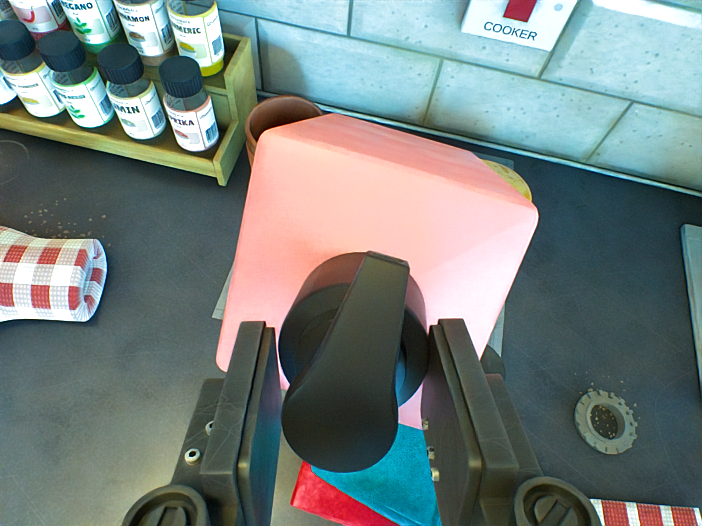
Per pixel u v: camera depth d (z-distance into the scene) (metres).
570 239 0.519
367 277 0.077
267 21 0.497
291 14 0.479
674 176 0.550
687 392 0.447
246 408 0.083
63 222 0.478
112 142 0.490
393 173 0.123
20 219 0.476
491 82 0.498
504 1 0.404
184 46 0.443
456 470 0.083
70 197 0.493
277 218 0.128
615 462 0.411
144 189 0.505
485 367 0.433
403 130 0.574
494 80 0.496
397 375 0.101
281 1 0.469
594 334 0.467
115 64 0.420
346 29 0.484
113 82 0.431
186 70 0.423
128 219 0.486
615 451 0.406
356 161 0.123
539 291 0.485
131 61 0.423
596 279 0.497
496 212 0.123
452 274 0.126
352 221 0.124
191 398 0.408
